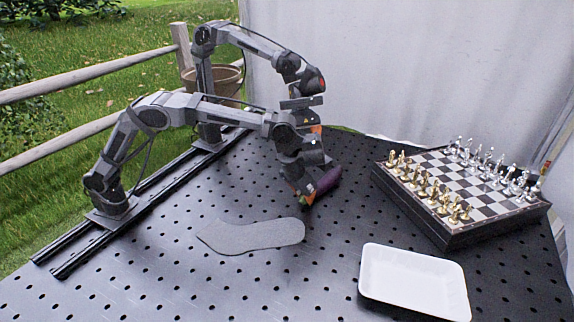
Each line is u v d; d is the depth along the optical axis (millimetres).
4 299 657
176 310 633
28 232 1910
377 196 929
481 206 794
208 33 880
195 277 698
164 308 637
